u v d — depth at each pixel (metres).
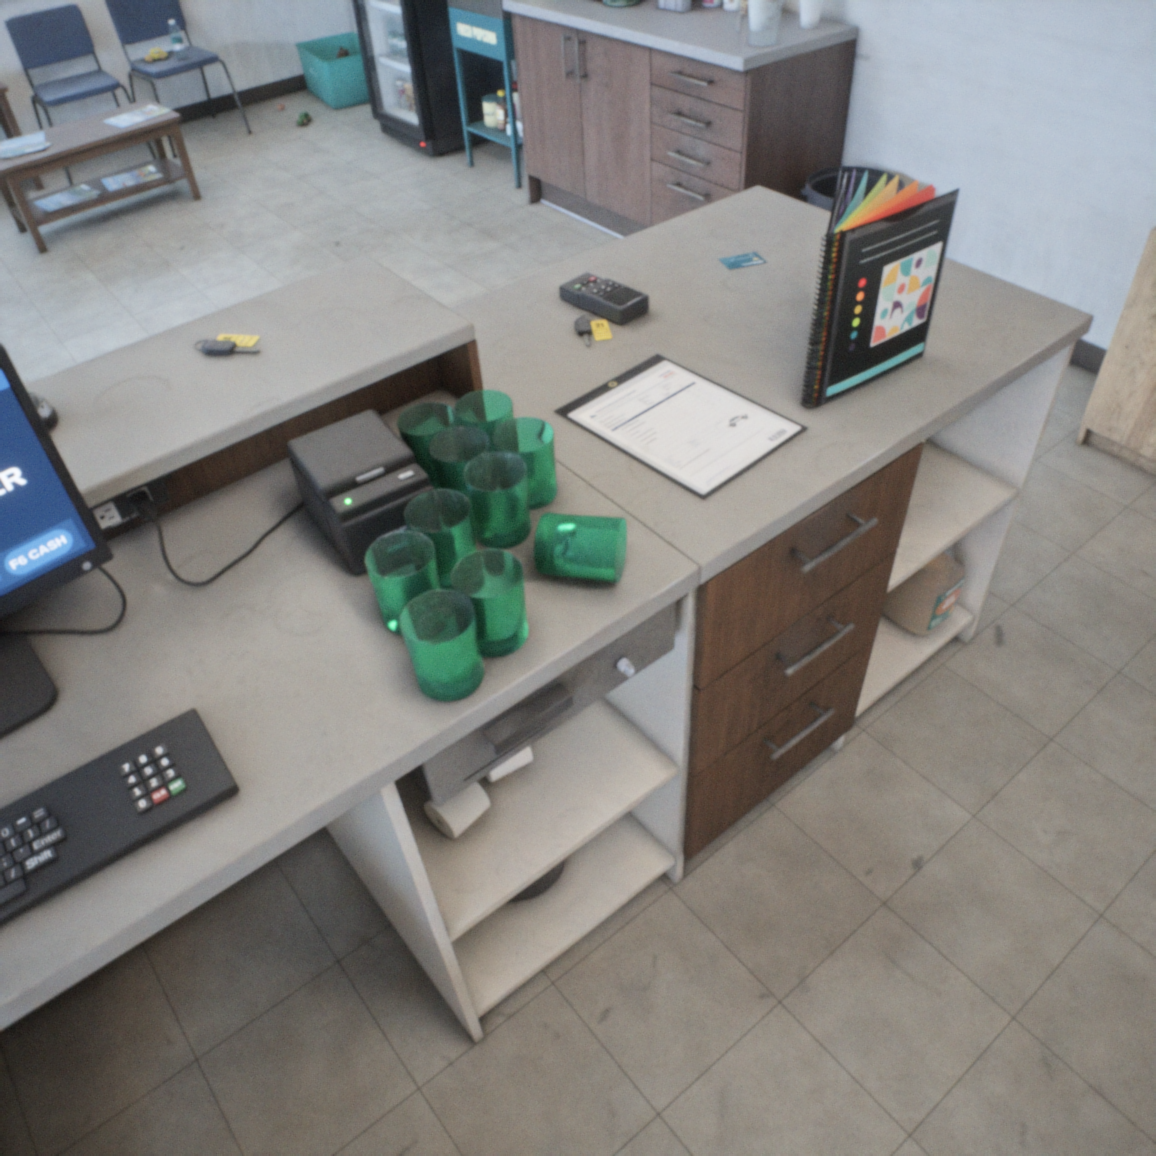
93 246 4.406
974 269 1.822
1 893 0.914
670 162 3.553
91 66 5.253
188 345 1.429
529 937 1.723
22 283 4.155
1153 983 1.684
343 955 1.814
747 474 1.380
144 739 1.055
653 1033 1.679
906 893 1.848
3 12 4.839
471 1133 1.570
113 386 1.353
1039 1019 1.653
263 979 1.784
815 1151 1.522
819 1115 1.562
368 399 1.512
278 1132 1.581
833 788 2.036
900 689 2.223
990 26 2.886
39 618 1.233
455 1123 1.583
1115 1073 1.575
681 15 3.452
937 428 1.489
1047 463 2.822
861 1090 1.587
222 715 1.098
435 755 1.098
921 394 1.511
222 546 1.321
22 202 4.214
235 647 1.177
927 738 2.117
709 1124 1.562
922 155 3.305
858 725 2.154
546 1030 1.692
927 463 2.050
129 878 0.946
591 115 3.784
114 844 0.957
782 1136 1.542
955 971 1.728
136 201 4.803
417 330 1.421
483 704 1.094
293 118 5.660
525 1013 1.717
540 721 1.156
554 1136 1.561
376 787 1.047
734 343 1.653
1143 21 2.532
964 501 1.951
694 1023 1.688
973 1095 1.568
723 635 1.391
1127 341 2.579
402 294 1.511
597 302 1.726
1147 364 2.563
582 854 1.843
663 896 1.874
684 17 3.427
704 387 1.550
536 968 1.681
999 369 1.555
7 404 0.968
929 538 1.873
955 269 1.825
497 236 4.201
